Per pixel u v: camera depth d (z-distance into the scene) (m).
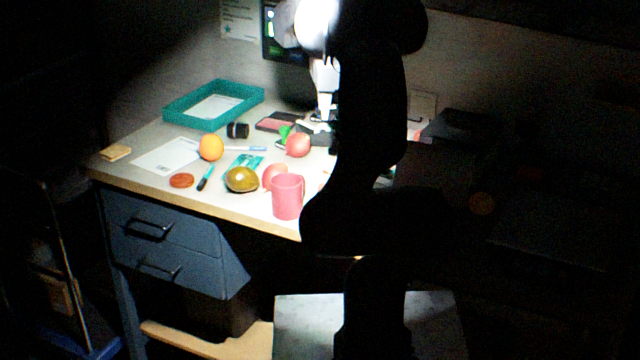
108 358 2.344
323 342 1.425
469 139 2.017
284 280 2.682
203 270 1.994
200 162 2.015
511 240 1.771
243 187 1.859
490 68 2.162
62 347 2.308
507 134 2.252
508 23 1.833
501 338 2.518
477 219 1.923
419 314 1.535
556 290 1.696
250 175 1.866
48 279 2.388
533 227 1.833
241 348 2.347
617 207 2.019
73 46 2.496
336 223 1.131
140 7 2.460
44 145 2.716
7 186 2.432
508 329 2.598
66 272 2.101
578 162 2.225
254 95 2.343
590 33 1.832
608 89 2.079
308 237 1.136
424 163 1.838
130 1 2.461
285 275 2.708
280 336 1.424
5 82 2.260
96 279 2.557
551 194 1.988
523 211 1.894
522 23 1.843
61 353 2.328
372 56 1.076
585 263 1.723
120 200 1.967
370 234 1.153
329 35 1.108
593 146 2.184
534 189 2.056
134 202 1.952
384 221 1.158
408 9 1.153
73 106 2.583
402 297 1.269
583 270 1.730
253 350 2.347
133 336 2.292
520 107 2.194
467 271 1.720
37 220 2.981
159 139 2.106
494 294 1.693
